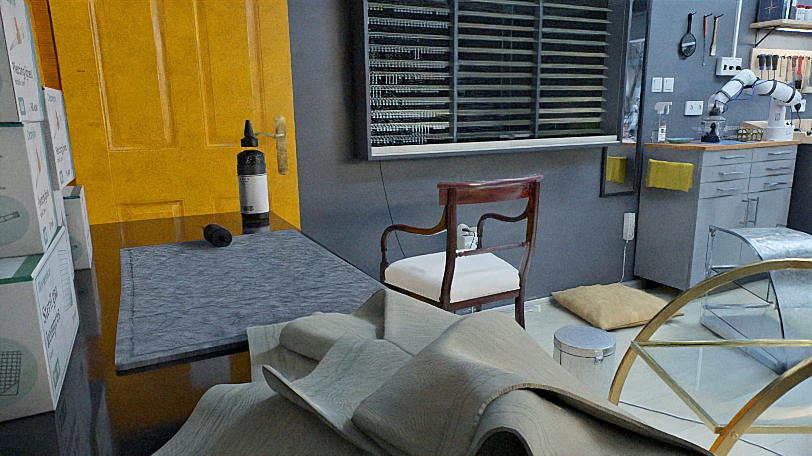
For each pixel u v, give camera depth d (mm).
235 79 2106
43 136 405
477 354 285
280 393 275
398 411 248
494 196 2026
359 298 477
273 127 2194
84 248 593
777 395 844
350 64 2419
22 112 328
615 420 244
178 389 334
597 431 243
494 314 332
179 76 2025
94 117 1943
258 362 360
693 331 2786
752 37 3583
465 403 232
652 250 3321
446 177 2746
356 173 2526
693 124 3488
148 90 1996
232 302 472
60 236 401
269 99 2167
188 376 350
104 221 2018
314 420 264
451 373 255
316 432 255
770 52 3667
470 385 241
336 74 2399
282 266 580
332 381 300
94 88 1927
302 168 2409
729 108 3614
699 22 3341
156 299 483
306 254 627
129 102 1979
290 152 2240
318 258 609
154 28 1970
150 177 2051
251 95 2140
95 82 1924
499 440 234
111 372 358
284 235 725
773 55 3653
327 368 319
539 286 3161
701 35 3369
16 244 332
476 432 215
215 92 2086
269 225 811
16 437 288
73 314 418
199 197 2133
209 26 2035
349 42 2398
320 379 304
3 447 280
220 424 276
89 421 301
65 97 1898
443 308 2103
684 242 3121
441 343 282
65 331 375
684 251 3128
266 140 2195
